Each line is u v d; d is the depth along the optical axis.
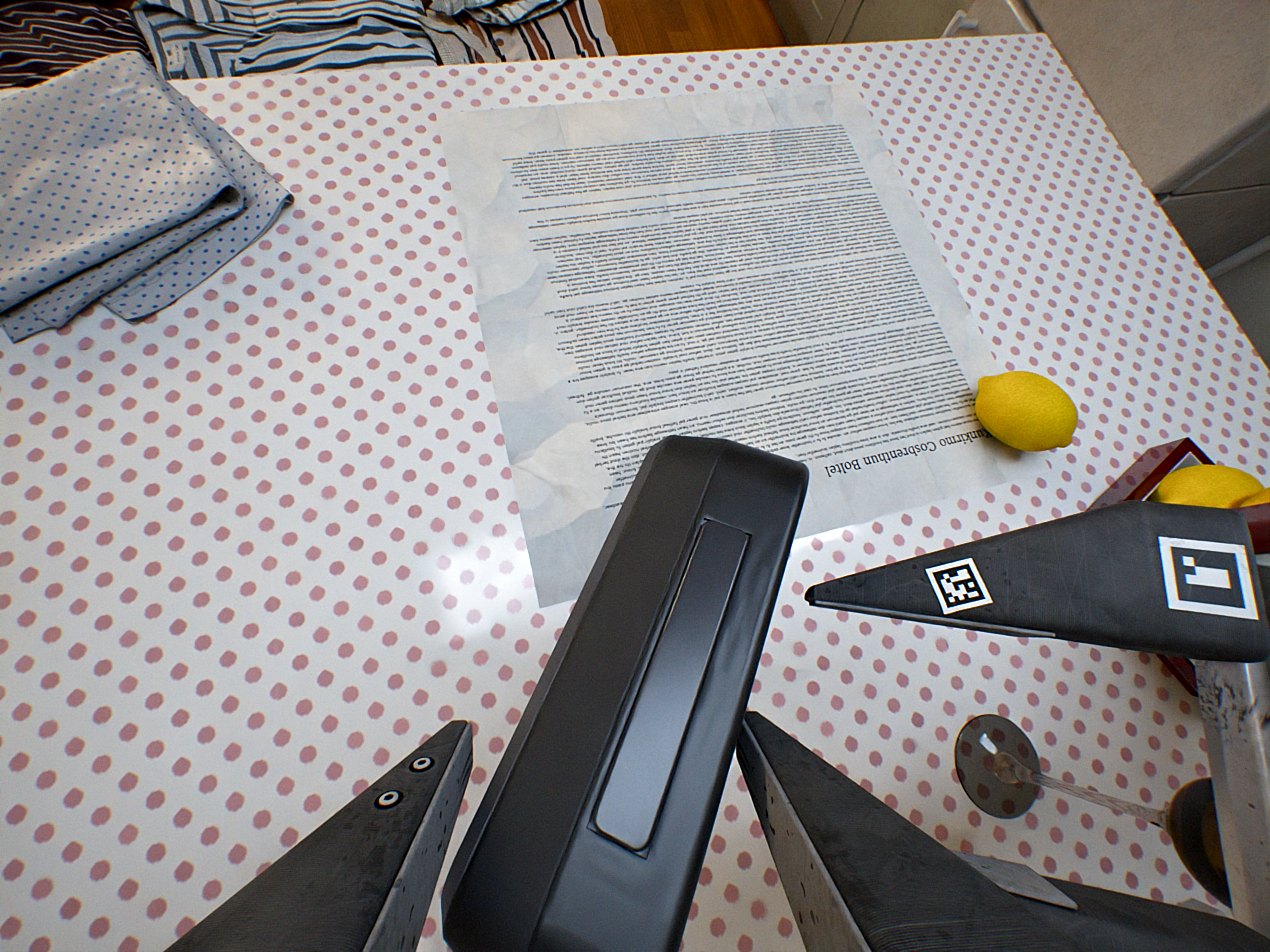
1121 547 0.130
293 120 0.414
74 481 0.312
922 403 0.409
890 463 0.389
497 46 0.623
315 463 0.334
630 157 0.448
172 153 0.368
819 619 0.346
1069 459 0.412
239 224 0.375
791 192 0.460
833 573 0.357
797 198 0.459
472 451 0.350
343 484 0.332
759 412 0.388
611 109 0.462
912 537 0.373
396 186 0.408
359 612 0.311
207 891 0.262
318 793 0.281
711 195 0.447
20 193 0.346
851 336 0.420
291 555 0.315
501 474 0.348
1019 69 0.558
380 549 0.323
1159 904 0.122
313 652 0.301
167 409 0.332
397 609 0.314
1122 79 0.854
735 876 0.294
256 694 0.291
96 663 0.286
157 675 0.288
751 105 0.487
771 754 0.107
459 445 0.350
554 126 0.447
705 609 0.115
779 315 0.417
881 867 0.078
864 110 0.505
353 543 0.322
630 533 0.130
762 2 1.950
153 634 0.293
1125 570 0.128
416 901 0.082
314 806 0.279
